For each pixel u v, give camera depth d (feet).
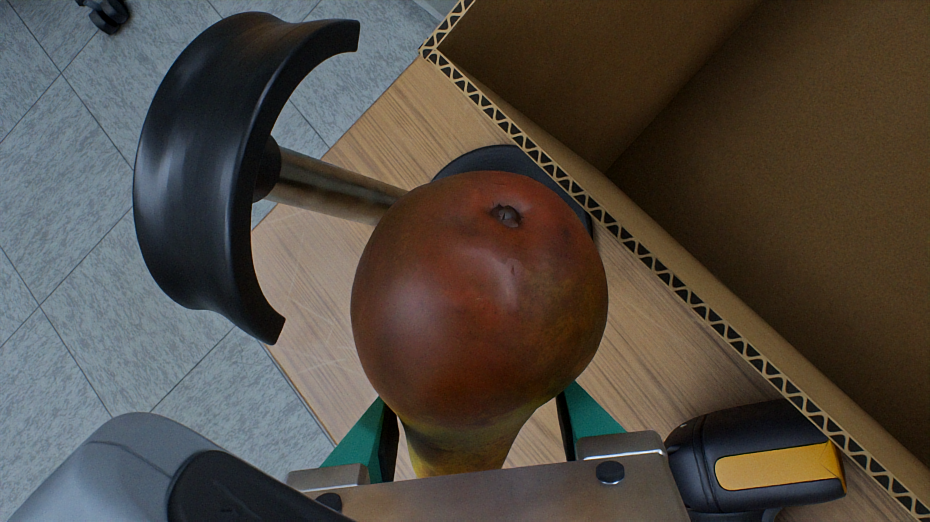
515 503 0.623
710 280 1.339
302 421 4.857
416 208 0.753
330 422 1.933
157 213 0.969
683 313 1.690
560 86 1.304
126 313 5.329
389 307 0.722
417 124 1.920
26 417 5.518
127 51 5.492
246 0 5.219
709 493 1.453
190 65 0.973
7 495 5.514
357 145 1.968
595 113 1.484
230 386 5.035
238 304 0.963
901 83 1.581
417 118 1.922
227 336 5.071
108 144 5.483
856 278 1.579
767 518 1.492
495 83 1.150
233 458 0.402
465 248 0.706
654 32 1.414
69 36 5.659
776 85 1.653
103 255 5.425
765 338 1.121
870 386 1.557
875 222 1.576
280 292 2.004
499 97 1.156
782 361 0.981
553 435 1.758
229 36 1.003
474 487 0.646
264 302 0.999
